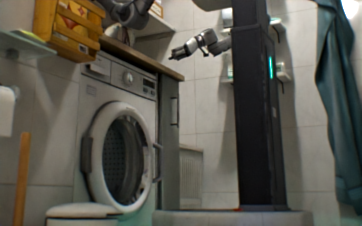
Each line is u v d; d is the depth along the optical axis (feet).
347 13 8.261
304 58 8.388
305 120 8.064
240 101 5.350
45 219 4.126
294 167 7.924
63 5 4.799
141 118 6.212
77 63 5.062
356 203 6.889
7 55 4.134
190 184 8.002
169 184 6.860
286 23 8.740
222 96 8.917
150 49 10.011
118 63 6.208
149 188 6.126
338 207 7.433
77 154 5.143
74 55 4.780
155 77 7.077
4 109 3.557
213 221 4.593
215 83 9.064
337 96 7.484
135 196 5.911
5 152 3.986
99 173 5.201
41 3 4.546
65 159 4.669
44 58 4.614
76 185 5.049
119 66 6.182
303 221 4.725
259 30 5.507
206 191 8.522
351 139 7.170
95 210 3.835
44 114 4.493
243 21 5.683
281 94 8.393
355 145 7.184
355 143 7.328
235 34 5.627
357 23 8.129
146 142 6.299
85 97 5.431
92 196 5.207
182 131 9.096
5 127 3.541
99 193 5.190
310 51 8.374
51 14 4.437
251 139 5.165
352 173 7.019
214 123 8.833
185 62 9.514
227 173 8.436
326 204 7.527
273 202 4.886
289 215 4.681
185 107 9.217
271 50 5.921
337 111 7.438
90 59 4.916
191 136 8.977
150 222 6.321
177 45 9.722
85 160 5.127
